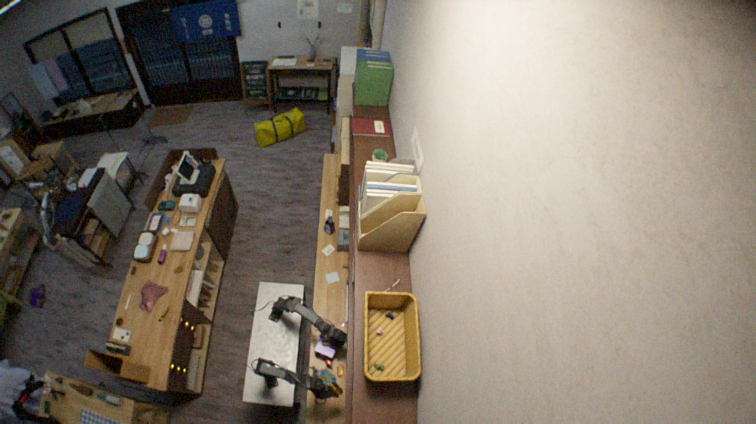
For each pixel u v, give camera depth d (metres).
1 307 2.345
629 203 0.252
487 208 0.657
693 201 0.153
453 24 0.772
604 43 0.243
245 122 4.531
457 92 0.808
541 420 0.369
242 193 3.754
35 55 3.320
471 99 0.717
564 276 0.381
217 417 2.404
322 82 4.556
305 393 2.570
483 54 0.615
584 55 0.290
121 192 3.201
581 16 0.268
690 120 0.141
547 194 0.431
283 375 1.373
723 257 0.114
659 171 0.199
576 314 0.343
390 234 1.240
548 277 0.422
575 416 0.296
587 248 0.332
